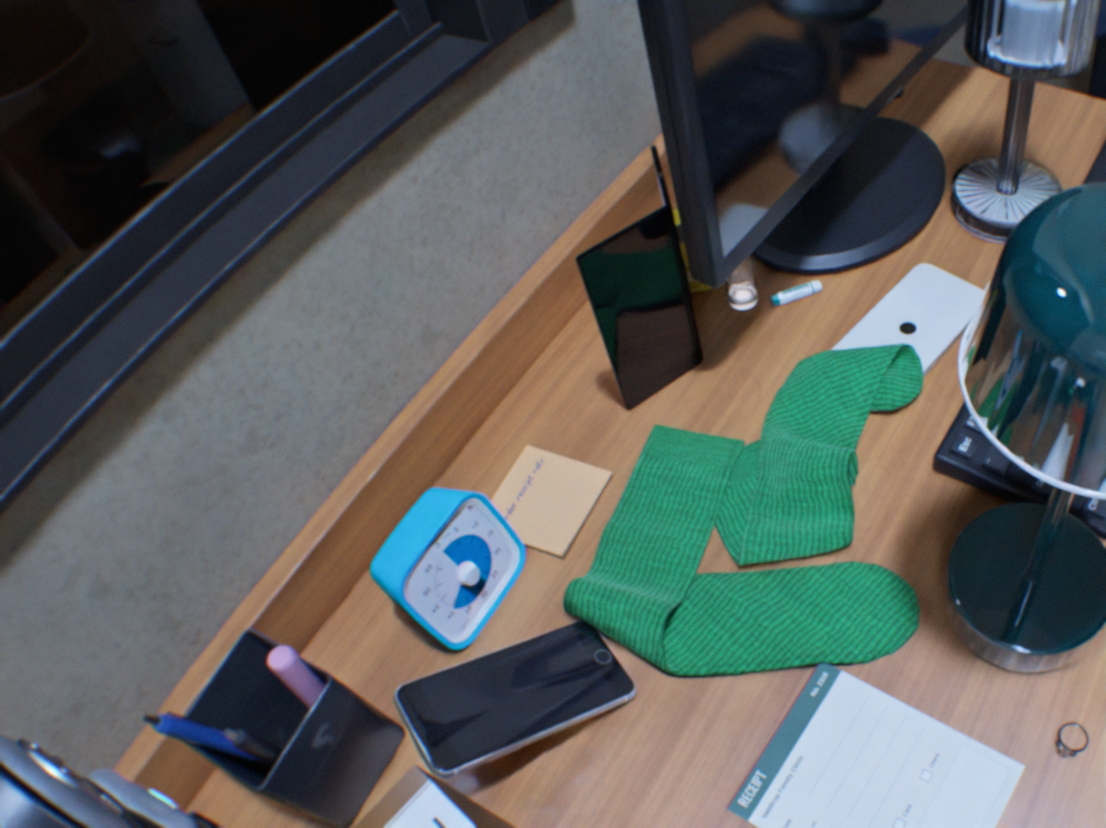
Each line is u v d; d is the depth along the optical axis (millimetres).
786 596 575
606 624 555
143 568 452
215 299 443
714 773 514
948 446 616
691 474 628
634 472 637
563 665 536
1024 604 528
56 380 393
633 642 549
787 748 515
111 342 405
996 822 482
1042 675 537
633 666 556
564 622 576
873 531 603
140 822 286
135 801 292
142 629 463
